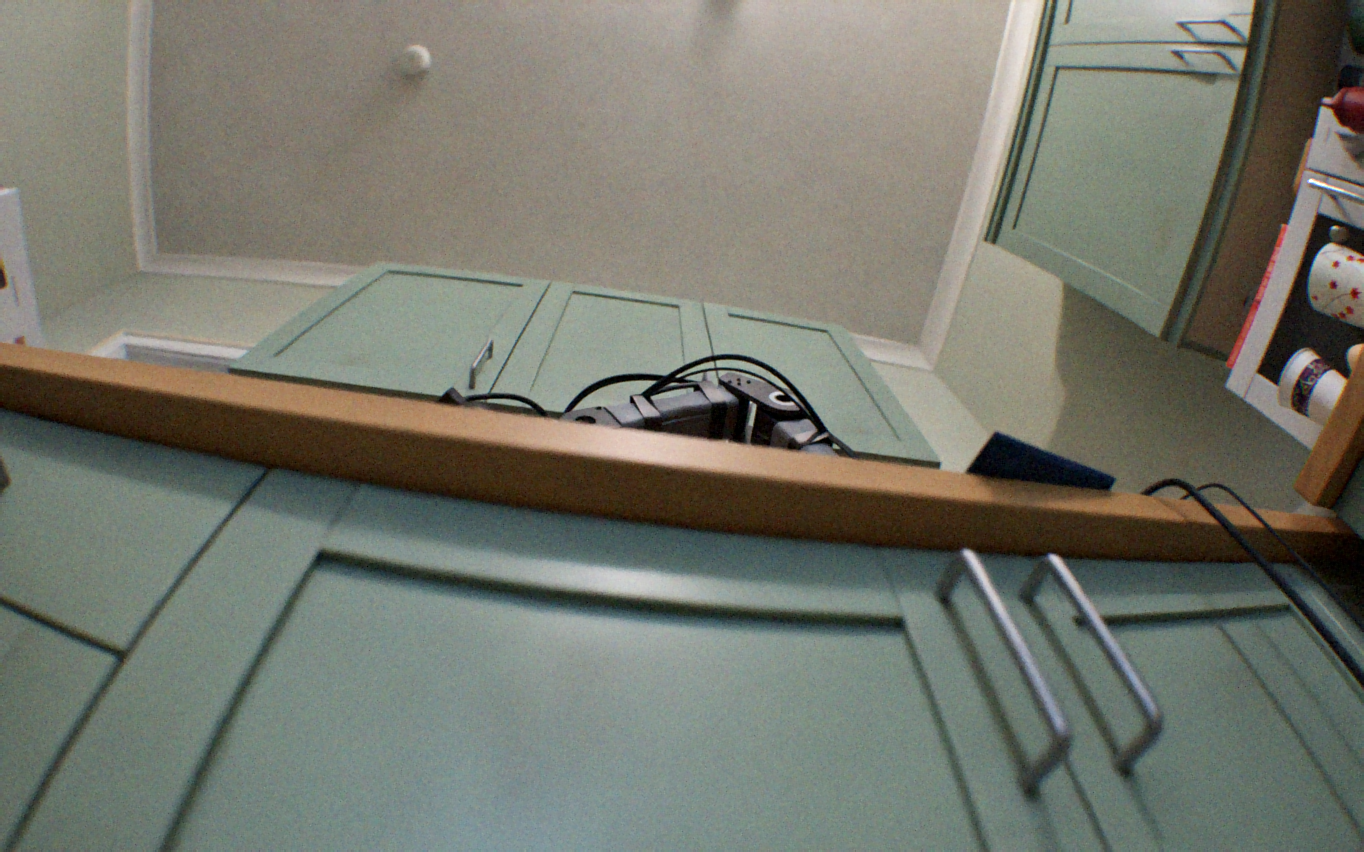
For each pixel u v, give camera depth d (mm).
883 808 214
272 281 2136
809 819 208
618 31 1831
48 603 189
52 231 1477
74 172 1512
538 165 2063
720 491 344
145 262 2068
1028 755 232
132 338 1516
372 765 194
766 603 306
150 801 141
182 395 303
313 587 264
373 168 2022
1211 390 1049
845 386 1287
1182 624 337
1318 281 434
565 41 1840
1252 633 332
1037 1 1671
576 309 1419
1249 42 633
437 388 967
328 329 1115
